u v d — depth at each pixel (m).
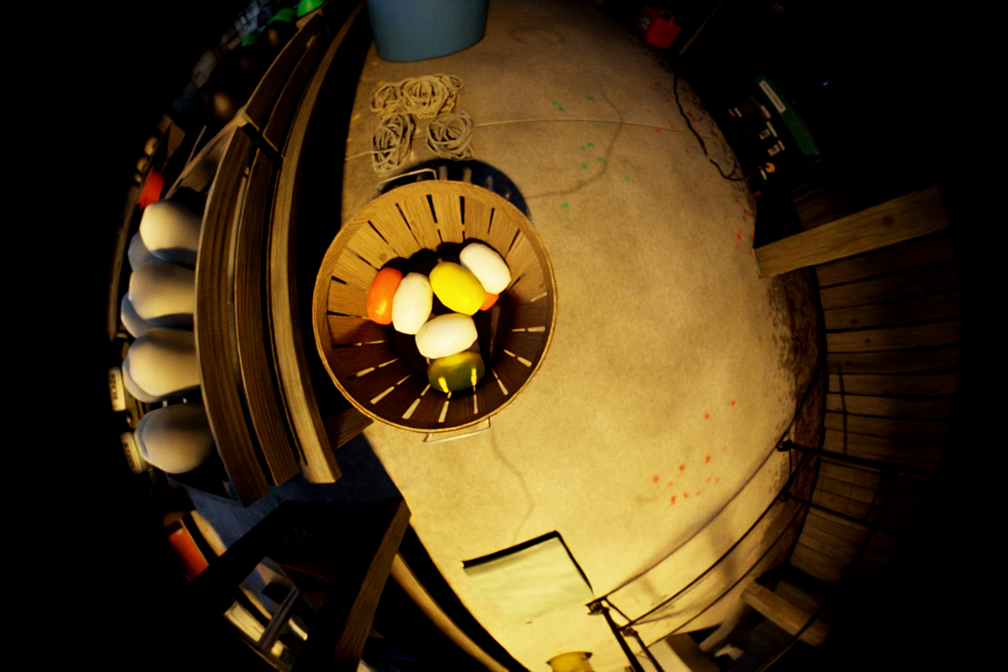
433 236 0.616
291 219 0.369
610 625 0.554
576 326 0.778
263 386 0.284
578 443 0.755
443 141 0.738
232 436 0.178
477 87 0.783
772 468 0.929
